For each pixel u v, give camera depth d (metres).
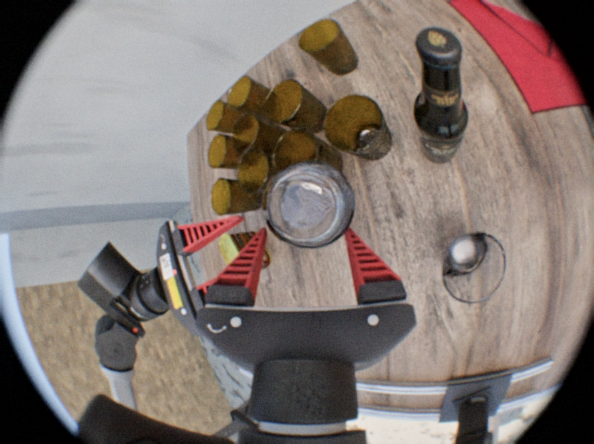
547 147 0.122
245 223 0.511
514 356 0.146
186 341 2.592
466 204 0.228
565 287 0.096
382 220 0.311
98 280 0.150
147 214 2.375
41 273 1.011
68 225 1.529
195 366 2.532
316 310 0.108
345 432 0.053
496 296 0.194
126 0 0.159
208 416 2.234
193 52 0.491
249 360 0.084
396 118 0.281
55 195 0.830
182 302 0.177
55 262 1.257
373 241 0.322
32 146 0.323
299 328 0.098
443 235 0.253
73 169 0.738
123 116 0.631
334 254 0.367
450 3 0.151
